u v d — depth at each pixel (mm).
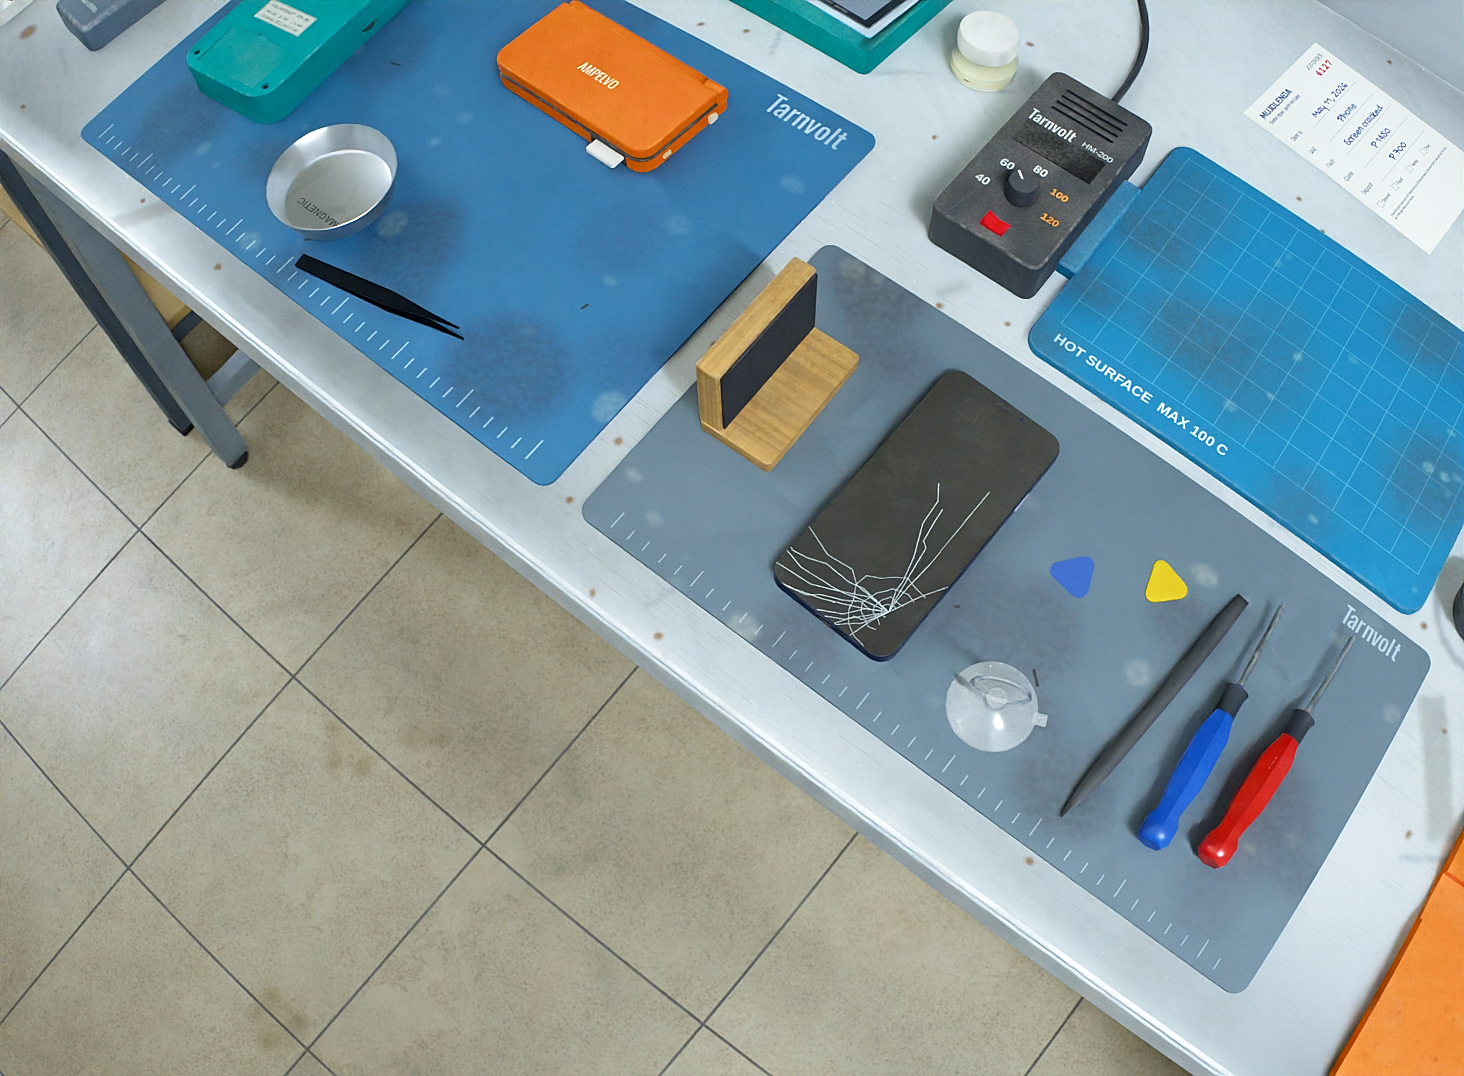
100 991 1347
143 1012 1338
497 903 1387
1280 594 647
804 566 651
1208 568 654
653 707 1469
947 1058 1310
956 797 615
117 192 775
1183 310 711
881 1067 1310
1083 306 712
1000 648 641
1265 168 758
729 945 1365
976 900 596
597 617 655
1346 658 632
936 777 617
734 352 636
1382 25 797
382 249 743
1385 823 600
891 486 667
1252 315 709
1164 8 813
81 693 1488
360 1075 1314
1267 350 700
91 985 1349
